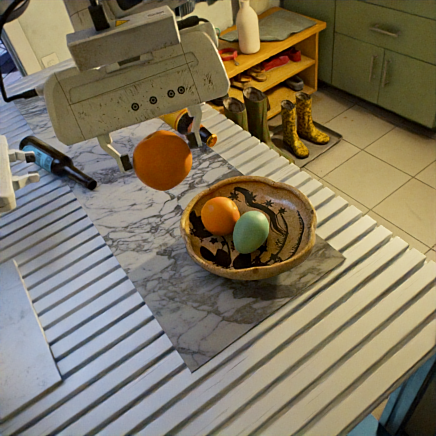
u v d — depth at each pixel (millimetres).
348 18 2119
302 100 2112
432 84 1928
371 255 698
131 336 659
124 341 655
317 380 582
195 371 605
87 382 620
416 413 1109
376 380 559
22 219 891
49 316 709
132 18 340
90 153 1017
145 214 841
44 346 659
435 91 1935
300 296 664
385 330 605
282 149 2249
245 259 709
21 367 640
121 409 585
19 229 879
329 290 663
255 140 960
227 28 2342
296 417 542
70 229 848
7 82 3348
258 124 2051
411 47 1917
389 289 659
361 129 2269
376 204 1884
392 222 1800
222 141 985
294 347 607
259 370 592
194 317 662
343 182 2011
